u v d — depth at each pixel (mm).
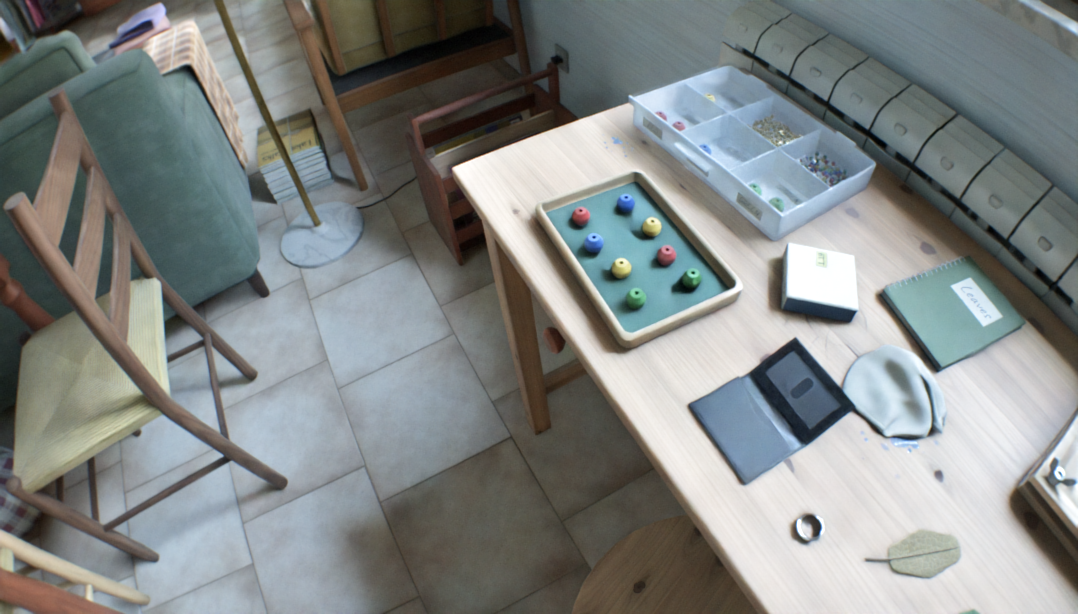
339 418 1282
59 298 1081
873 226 610
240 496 1157
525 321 912
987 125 631
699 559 648
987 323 507
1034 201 542
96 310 638
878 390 467
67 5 3692
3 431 1243
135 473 1184
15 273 966
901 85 679
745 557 400
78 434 760
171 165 1067
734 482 439
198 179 1140
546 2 1607
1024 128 581
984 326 506
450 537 1106
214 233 1245
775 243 597
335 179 1839
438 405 1298
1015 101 577
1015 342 502
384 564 1070
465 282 1526
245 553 1074
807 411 463
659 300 546
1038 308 528
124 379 827
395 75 1658
